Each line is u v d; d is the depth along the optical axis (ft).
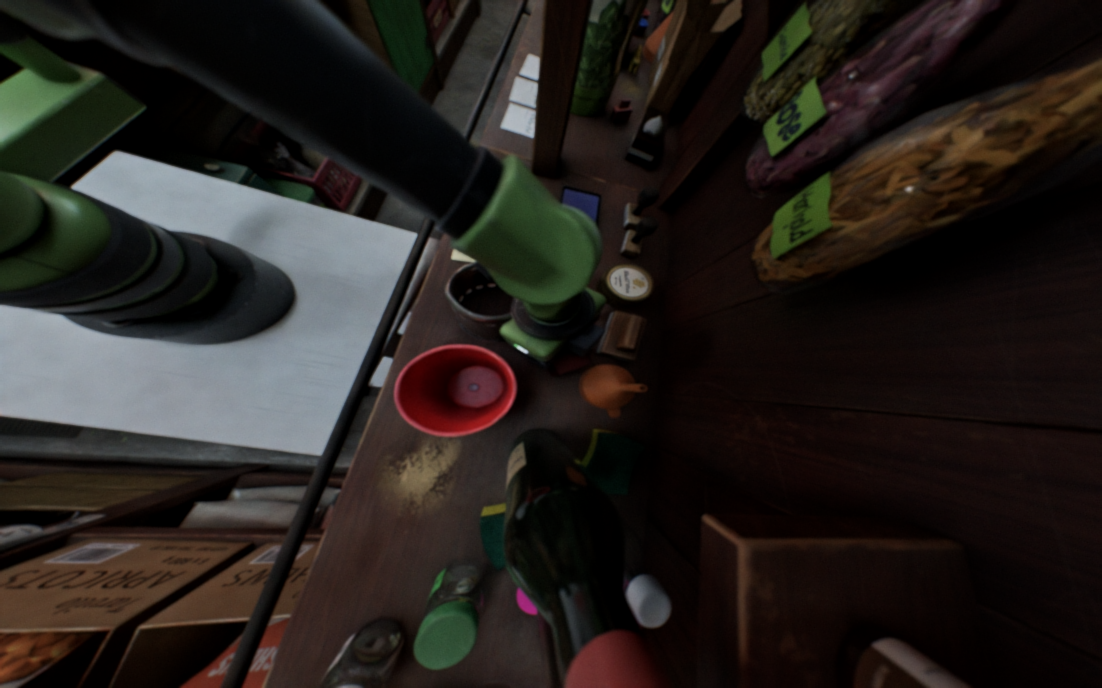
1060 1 0.351
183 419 0.835
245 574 1.542
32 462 2.520
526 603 0.808
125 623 1.220
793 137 0.485
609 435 0.915
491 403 0.903
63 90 0.576
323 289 1.022
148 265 0.641
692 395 0.876
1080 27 0.332
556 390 1.003
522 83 1.358
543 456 0.592
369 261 1.089
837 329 0.512
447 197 0.222
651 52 1.625
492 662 0.761
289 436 0.886
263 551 1.738
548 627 0.693
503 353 0.992
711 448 0.742
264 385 0.905
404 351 0.914
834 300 0.530
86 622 1.190
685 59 1.268
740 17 1.107
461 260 1.039
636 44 1.678
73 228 0.538
